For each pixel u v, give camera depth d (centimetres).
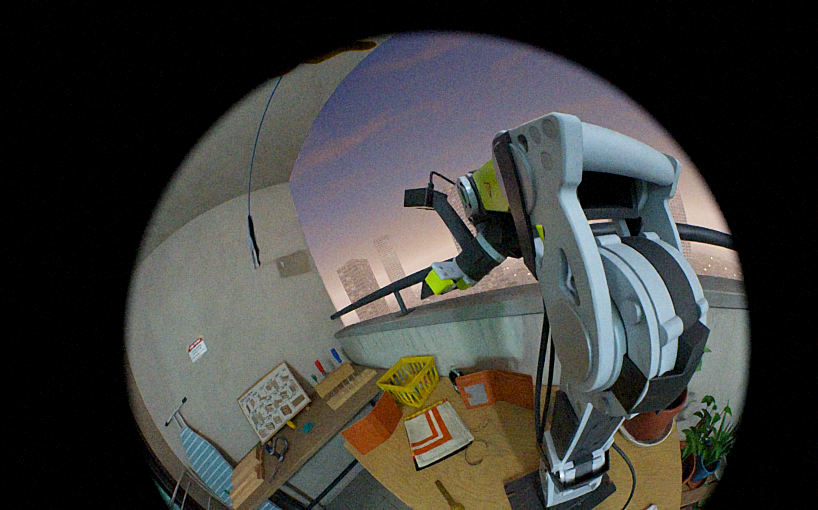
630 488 11.0
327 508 89.7
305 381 100.7
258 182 47.6
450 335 55.6
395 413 53.0
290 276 91.4
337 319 120.4
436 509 25.7
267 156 32.8
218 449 40.8
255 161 28.7
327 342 114.5
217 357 52.7
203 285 40.5
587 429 8.8
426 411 52.7
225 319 57.4
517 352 45.0
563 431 10.8
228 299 58.0
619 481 13.7
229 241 50.1
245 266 64.5
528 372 46.1
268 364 81.4
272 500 59.9
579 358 5.6
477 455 34.4
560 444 11.7
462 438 39.2
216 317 51.8
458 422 43.9
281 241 81.8
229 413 55.1
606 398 5.3
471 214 18.5
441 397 57.1
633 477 8.7
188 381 32.0
